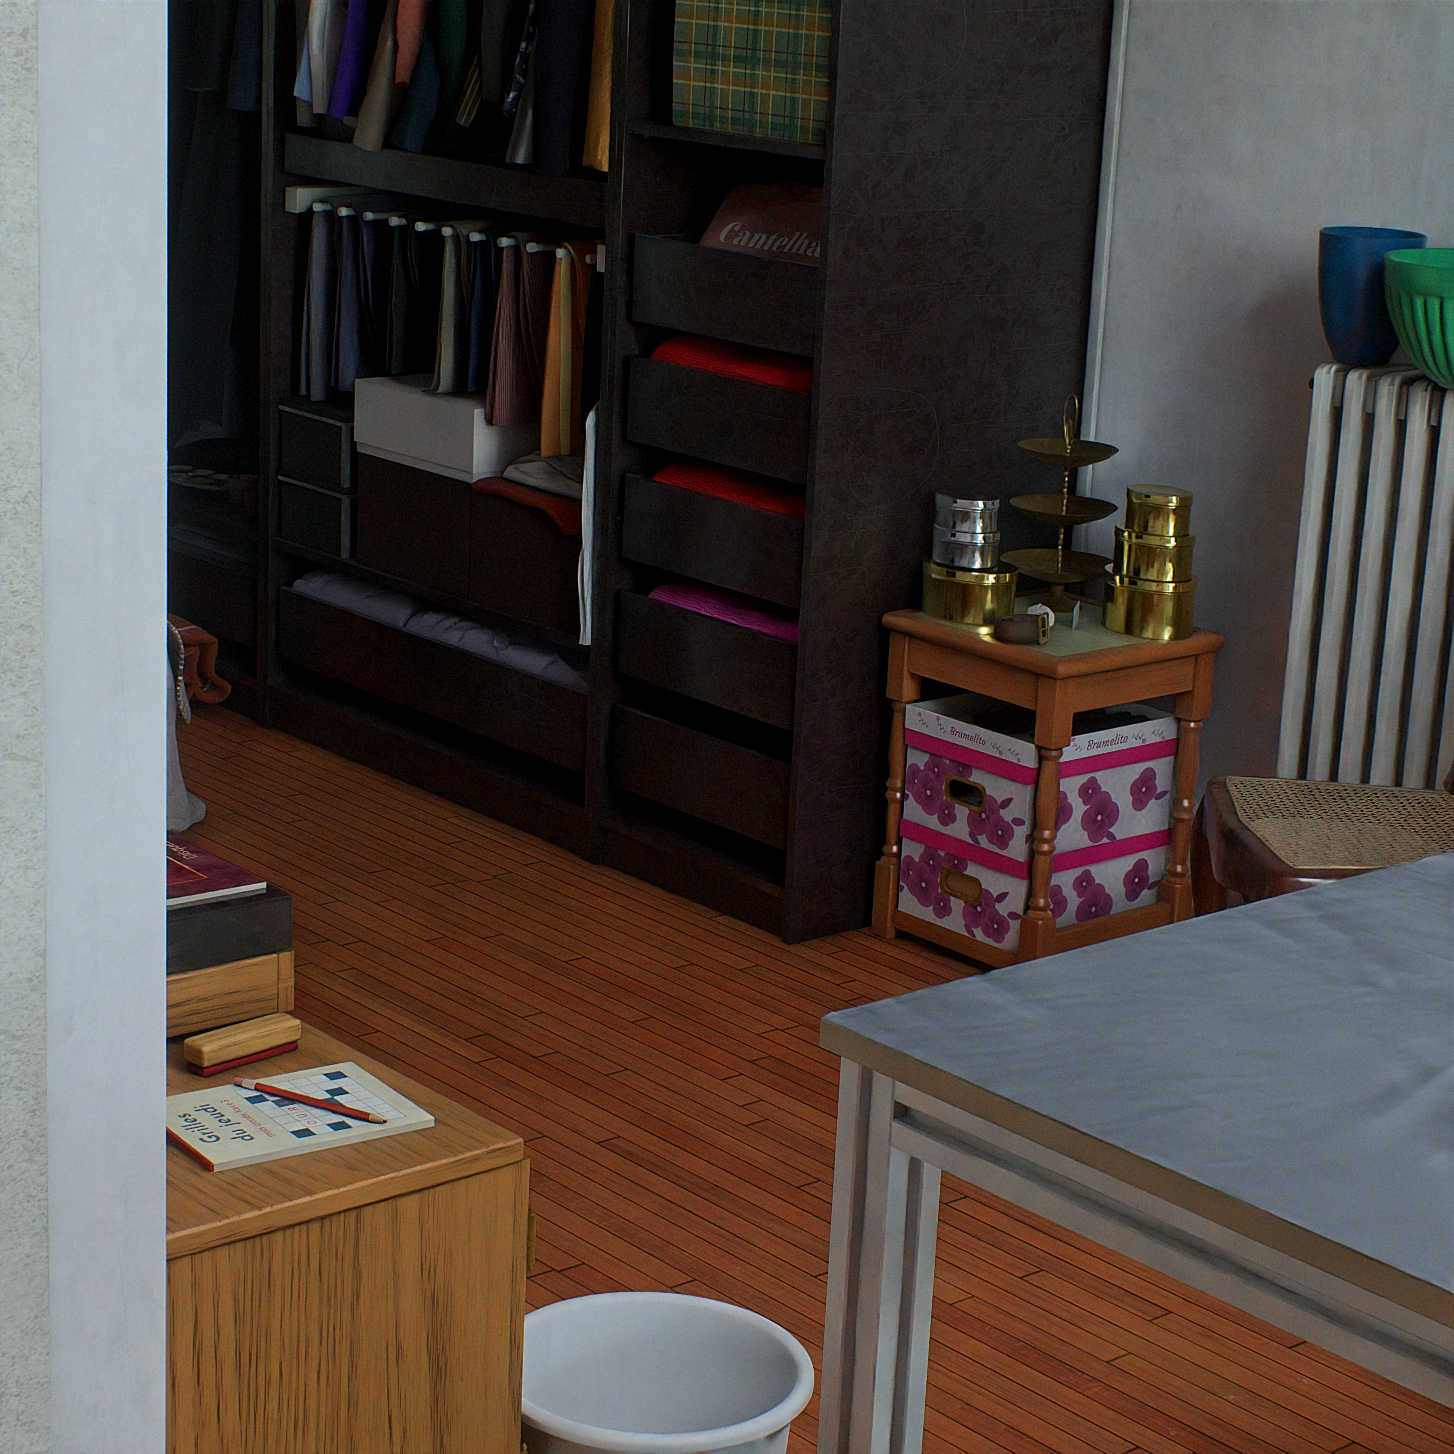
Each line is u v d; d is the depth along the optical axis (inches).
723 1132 162.34
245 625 234.82
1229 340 188.29
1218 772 193.56
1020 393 193.89
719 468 196.45
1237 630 190.87
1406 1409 135.77
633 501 197.81
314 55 215.89
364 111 209.93
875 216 182.44
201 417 230.62
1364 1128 71.45
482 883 200.49
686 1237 149.51
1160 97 189.80
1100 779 186.75
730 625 192.33
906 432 188.14
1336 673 176.22
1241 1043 76.43
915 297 186.07
